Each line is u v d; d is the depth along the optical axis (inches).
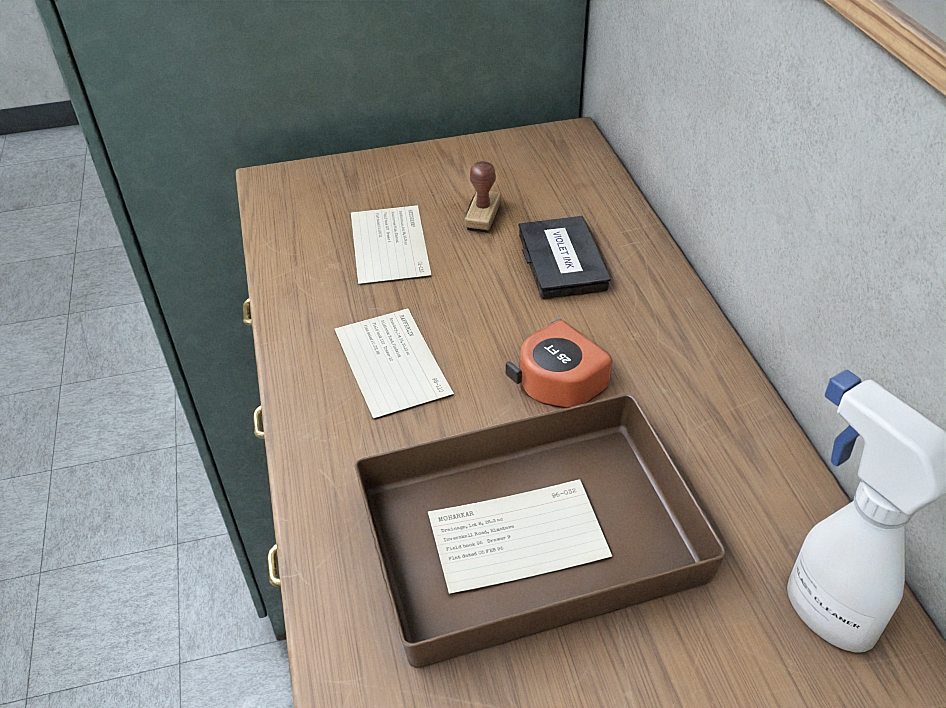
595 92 45.21
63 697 72.40
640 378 32.65
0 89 130.82
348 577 27.05
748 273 32.98
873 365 26.48
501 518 28.22
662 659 24.96
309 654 25.31
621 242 38.39
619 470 29.54
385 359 33.63
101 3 38.24
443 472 29.59
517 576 26.73
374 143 45.87
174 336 51.19
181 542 82.69
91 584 79.76
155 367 99.09
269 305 36.01
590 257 36.64
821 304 28.60
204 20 39.73
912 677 24.42
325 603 26.44
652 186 40.27
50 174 127.27
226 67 41.39
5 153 131.55
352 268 37.56
